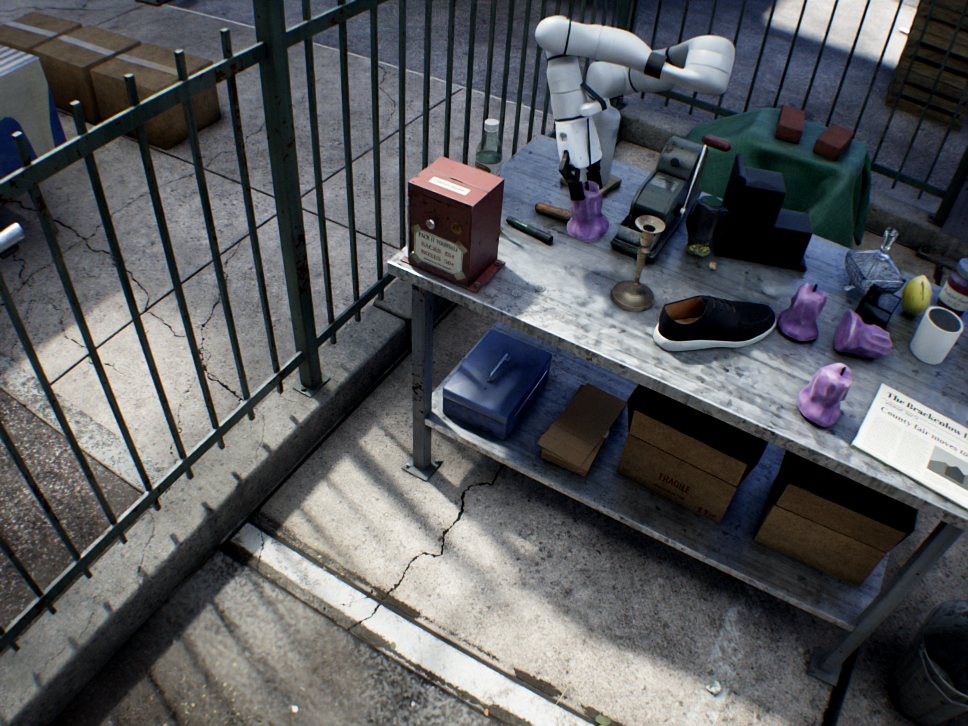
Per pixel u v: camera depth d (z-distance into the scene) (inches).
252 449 85.85
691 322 65.25
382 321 102.00
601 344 64.08
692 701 73.66
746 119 119.63
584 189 65.36
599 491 79.57
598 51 58.66
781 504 71.11
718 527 77.22
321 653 74.92
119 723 67.46
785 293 70.73
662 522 77.31
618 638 78.33
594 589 82.27
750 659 77.17
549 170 82.71
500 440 83.47
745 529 77.21
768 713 72.97
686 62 57.99
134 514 72.19
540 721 71.63
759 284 71.37
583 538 86.77
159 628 74.97
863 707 73.43
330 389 93.02
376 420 96.86
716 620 80.28
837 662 73.93
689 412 82.52
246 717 69.49
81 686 69.17
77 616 69.59
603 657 76.74
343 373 95.00
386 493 89.29
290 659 74.15
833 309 69.64
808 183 111.14
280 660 73.97
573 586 82.39
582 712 72.51
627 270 71.31
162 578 75.46
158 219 60.89
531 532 86.91
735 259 73.84
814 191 111.33
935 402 61.96
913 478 55.67
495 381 84.01
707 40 56.36
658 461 76.95
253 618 76.90
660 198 72.21
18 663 65.34
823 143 108.23
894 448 57.57
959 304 69.07
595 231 66.39
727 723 72.16
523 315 65.94
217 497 80.96
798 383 62.44
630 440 77.37
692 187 73.17
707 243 72.64
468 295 67.29
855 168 108.16
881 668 76.59
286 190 72.64
